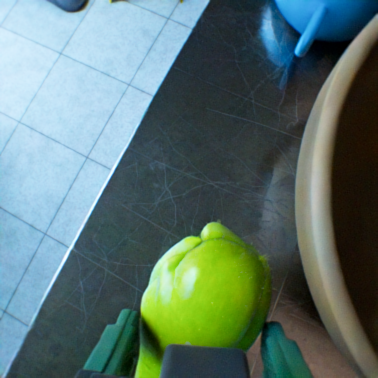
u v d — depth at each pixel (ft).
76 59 3.831
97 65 3.808
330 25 0.832
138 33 3.843
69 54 3.844
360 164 0.810
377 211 0.855
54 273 3.508
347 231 0.768
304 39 0.810
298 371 0.515
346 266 0.687
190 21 3.837
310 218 0.493
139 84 3.754
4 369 3.390
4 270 3.533
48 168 3.665
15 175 3.671
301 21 0.867
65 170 3.654
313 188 0.486
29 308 3.468
